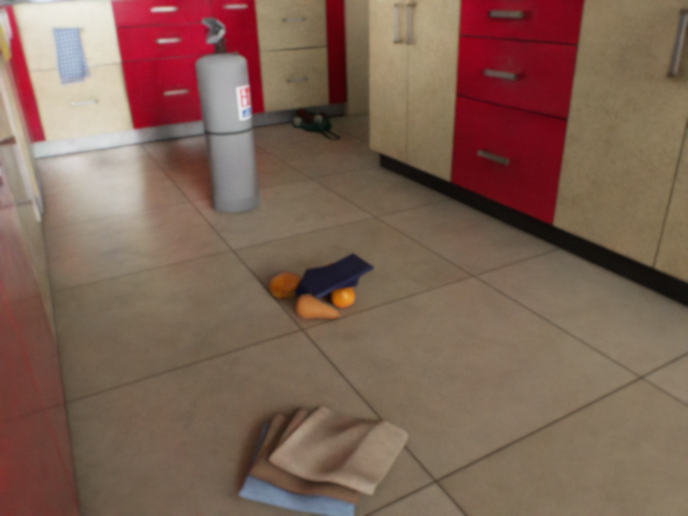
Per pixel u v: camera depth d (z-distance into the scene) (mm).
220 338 1476
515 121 1895
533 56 1761
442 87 2195
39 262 1384
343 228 2138
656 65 1414
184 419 1196
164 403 1245
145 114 3353
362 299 1645
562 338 1436
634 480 1015
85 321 1568
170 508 987
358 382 1297
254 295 1682
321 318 1555
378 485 1024
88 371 1357
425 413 1196
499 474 1039
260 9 3449
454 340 1442
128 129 3338
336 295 1567
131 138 3413
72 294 1714
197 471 1064
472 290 1677
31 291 1022
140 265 1888
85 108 3181
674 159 1431
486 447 1102
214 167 2259
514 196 1984
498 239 2010
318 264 1862
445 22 2090
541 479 1025
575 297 1623
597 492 994
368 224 2168
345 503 962
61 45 2965
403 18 2313
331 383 1296
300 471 1015
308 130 3642
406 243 1998
